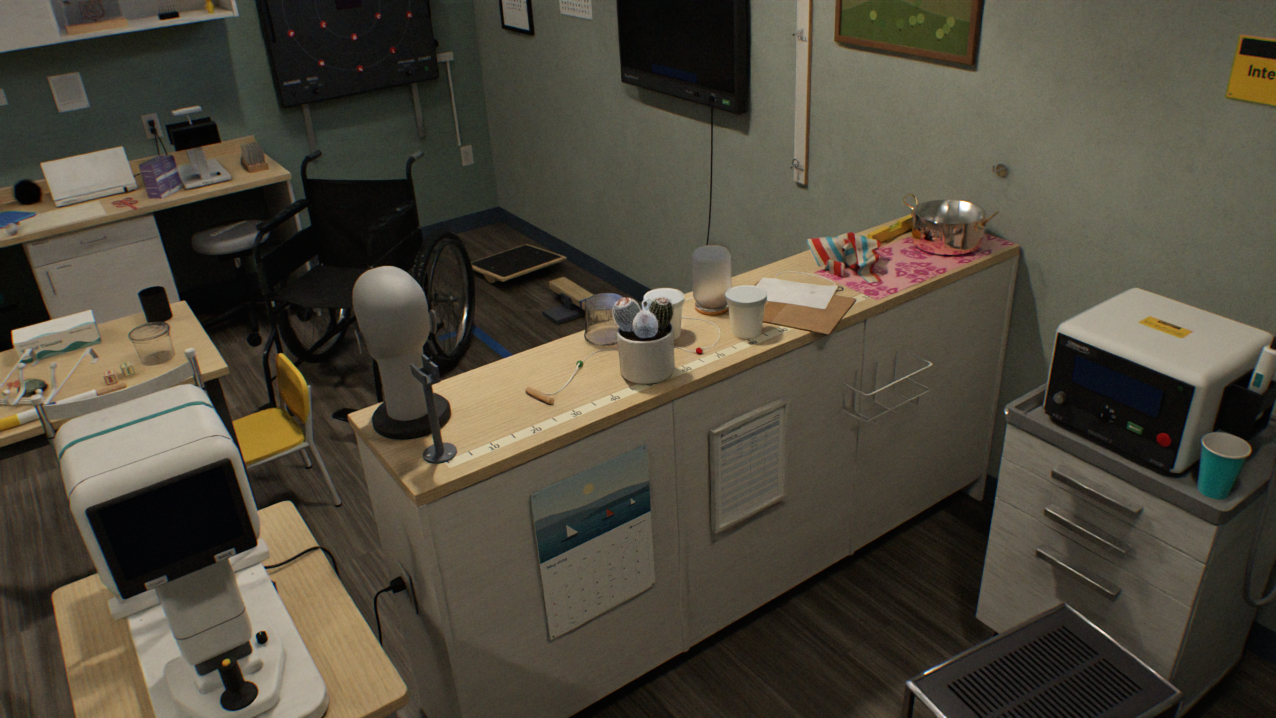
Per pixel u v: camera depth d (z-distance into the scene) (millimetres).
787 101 3352
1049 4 2424
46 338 2846
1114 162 2416
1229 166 2182
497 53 5088
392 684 1639
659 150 4111
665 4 3627
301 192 4988
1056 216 2607
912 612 2727
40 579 3052
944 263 2633
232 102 4625
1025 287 2767
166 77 4415
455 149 5405
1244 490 1878
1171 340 1979
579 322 4491
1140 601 2056
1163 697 1836
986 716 1825
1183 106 2226
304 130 4877
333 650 1716
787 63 3291
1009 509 2292
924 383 2708
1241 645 2321
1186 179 2276
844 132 3172
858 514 2762
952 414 2860
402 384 1972
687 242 4157
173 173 4160
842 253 2609
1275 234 2144
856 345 2456
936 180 2915
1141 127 2328
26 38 3795
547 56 4654
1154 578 2008
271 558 1953
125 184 4207
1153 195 2358
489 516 1954
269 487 3444
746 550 2511
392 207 3937
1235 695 2396
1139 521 1996
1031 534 2259
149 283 4166
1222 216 2232
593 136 4533
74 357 2861
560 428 2000
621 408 2057
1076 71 2423
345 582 2971
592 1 4172
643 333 2090
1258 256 2191
